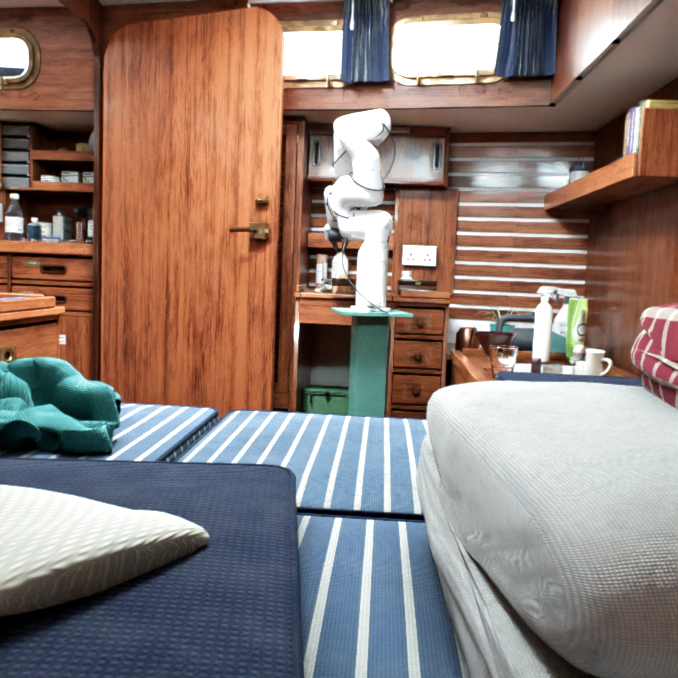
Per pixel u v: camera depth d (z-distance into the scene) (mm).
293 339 2962
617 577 263
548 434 432
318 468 919
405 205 3122
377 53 2581
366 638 493
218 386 2709
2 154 3285
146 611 424
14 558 410
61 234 3334
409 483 874
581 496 315
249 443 1051
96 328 2947
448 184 3123
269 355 2602
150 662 371
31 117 3159
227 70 2598
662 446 380
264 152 2554
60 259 3001
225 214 2643
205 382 2734
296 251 2928
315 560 628
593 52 1963
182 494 640
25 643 378
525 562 332
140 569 471
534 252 3046
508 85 2516
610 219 2699
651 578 261
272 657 390
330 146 3039
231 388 2683
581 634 272
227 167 2626
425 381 2683
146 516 516
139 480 686
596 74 2136
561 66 2332
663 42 1828
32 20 2898
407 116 2817
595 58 1983
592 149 2951
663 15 1644
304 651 474
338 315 2680
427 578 599
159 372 2827
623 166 2006
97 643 384
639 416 461
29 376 1110
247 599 454
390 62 2604
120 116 2826
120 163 2842
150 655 378
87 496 624
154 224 2789
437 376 2683
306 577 589
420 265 3142
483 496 419
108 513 517
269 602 454
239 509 620
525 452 400
